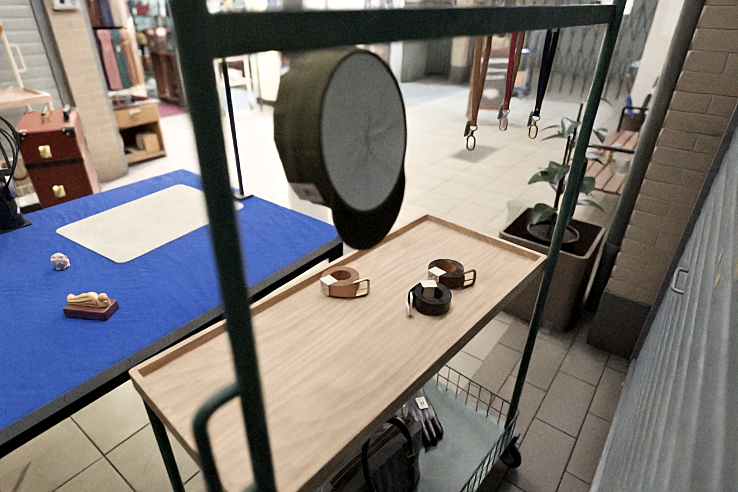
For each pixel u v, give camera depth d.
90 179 2.531
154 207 1.527
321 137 0.506
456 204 3.350
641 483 0.671
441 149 4.542
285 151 0.555
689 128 1.489
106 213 1.480
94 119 3.428
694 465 0.417
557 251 1.096
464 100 6.693
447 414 1.478
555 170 1.799
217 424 0.705
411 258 1.158
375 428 0.711
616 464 1.084
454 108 6.206
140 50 6.052
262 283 1.165
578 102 6.699
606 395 1.760
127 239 1.328
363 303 0.986
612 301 1.872
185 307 1.052
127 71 3.657
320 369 0.811
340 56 0.509
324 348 0.859
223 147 0.304
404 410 1.454
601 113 6.079
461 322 0.934
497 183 3.739
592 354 1.961
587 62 8.800
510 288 1.008
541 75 0.882
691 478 0.411
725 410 0.388
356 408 0.736
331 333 0.898
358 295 1.004
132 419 1.627
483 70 0.804
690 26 1.581
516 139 4.911
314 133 0.507
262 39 0.311
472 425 1.441
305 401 0.747
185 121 5.360
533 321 1.212
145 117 3.901
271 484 0.491
